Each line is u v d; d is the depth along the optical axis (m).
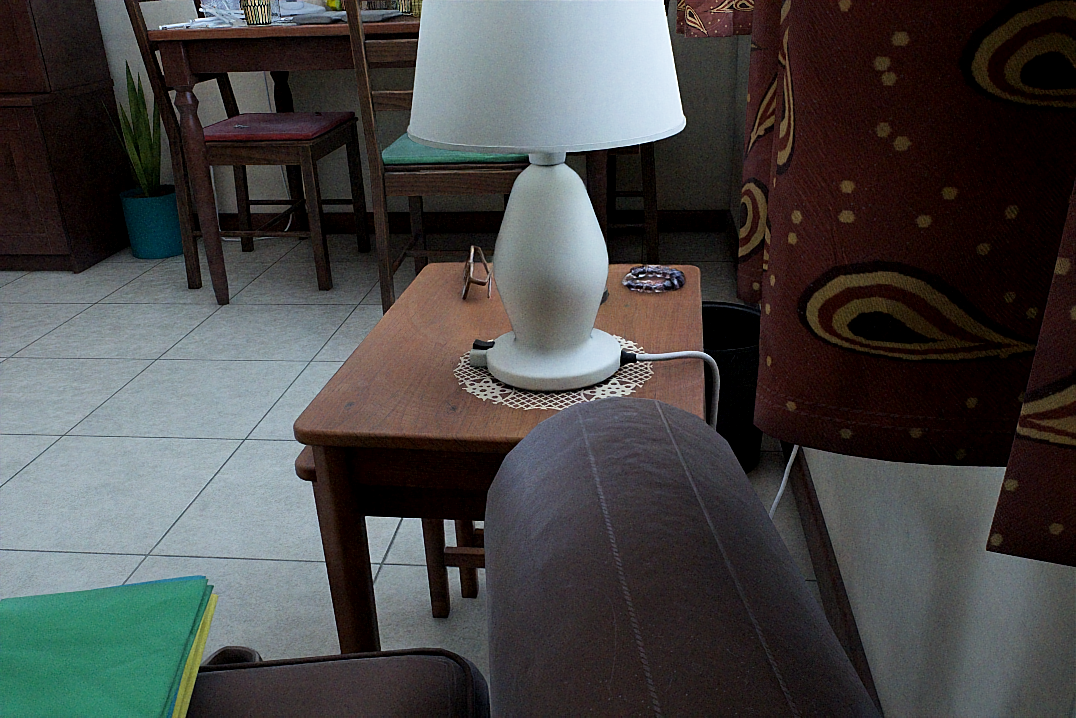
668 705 0.350
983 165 0.291
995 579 0.723
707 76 2.980
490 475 0.808
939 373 0.320
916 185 0.296
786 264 0.324
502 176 2.168
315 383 2.135
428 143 0.739
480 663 1.264
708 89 2.996
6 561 1.527
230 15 2.421
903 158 0.294
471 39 0.694
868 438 0.335
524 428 0.781
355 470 0.827
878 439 0.334
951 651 0.824
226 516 1.628
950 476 0.832
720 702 0.347
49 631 0.637
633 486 0.492
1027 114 0.285
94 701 0.574
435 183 2.187
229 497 1.686
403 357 0.932
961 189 0.294
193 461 1.816
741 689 0.354
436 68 0.723
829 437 0.340
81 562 1.517
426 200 3.253
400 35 2.306
